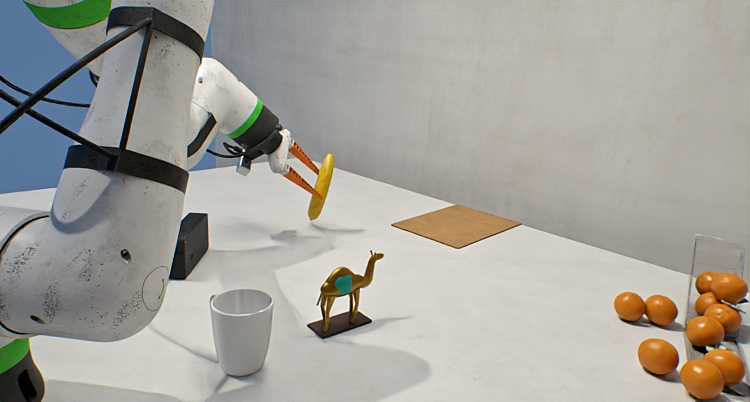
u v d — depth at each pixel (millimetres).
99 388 763
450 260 1251
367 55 1974
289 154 2380
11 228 600
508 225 1500
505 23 1599
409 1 1810
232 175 1825
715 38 1279
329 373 815
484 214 1580
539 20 1531
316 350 870
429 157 1867
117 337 609
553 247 1374
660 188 1402
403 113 1909
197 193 1612
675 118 1354
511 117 1635
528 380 834
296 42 2217
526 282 1165
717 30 1275
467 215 1561
